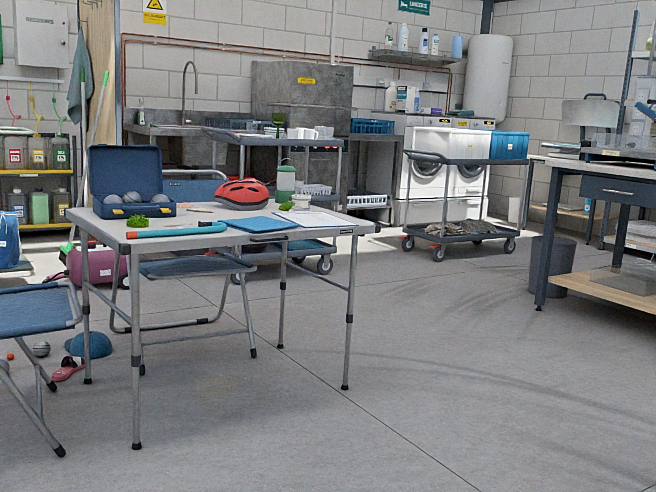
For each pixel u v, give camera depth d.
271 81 5.583
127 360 2.783
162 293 3.759
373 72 6.647
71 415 2.283
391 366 2.882
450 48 7.148
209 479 1.946
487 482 2.015
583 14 6.431
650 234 5.462
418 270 4.650
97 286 3.823
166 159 5.633
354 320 3.477
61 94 5.057
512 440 2.285
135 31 5.263
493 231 5.365
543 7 6.818
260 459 2.071
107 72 4.156
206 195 3.011
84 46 4.508
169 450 2.093
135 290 1.971
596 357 3.136
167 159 5.638
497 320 3.616
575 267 5.029
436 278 4.455
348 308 2.540
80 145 5.215
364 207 6.105
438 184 6.555
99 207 2.242
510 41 6.935
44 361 2.724
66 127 5.128
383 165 6.487
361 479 1.992
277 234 2.177
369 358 2.960
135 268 1.956
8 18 4.749
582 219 6.608
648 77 3.916
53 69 4.987
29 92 4.930
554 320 3.675
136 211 2.275
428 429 2.330
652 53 3.911
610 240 5.687
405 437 2.263
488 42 6.885
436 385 2.709
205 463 2.031
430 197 6.535
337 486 1.948
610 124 6.045
